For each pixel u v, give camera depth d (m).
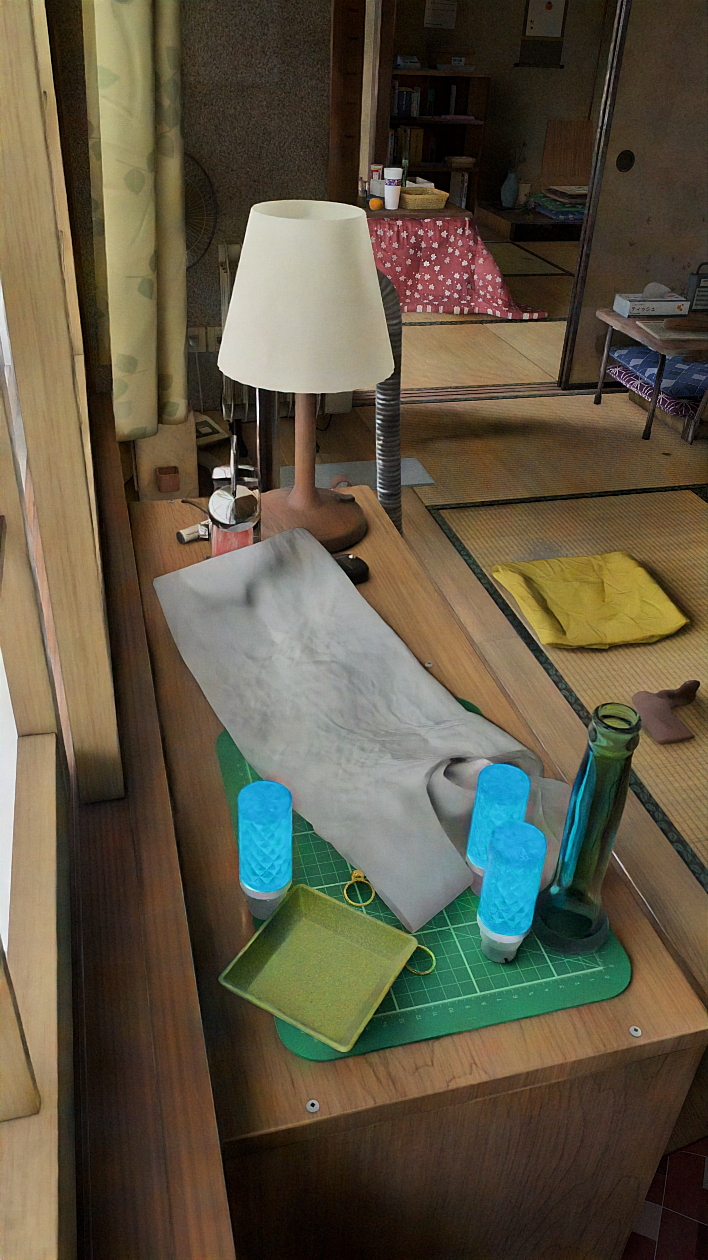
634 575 2.364
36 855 0.502
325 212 0.934
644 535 2.638
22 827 0.518
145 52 0.899
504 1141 0.560
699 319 3.342
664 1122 0.601
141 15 0.882
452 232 4.462
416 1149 0.538
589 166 6.471
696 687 1.964
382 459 1.486
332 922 0.588
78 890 0.562
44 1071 0.401
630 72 3.087
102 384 3.175
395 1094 0.509
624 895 0.632
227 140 2.881
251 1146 0.492
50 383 0.475
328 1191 0.538
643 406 3.480
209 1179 0.426
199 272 3.064
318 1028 0.530
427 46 6.144
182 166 0.994
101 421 1.189
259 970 0.560
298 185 3.001
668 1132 0.611
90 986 0.511
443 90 6.279
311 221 0.842
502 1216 0.614
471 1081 0.517
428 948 0.586
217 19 2.709
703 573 2.468
